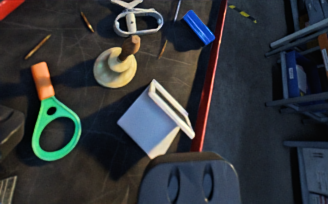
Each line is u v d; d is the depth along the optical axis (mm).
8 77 306
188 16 507
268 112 1537
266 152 1349
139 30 463
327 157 1218
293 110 1495
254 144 1333
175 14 524
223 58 1581
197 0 620
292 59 1613
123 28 445
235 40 1763
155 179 84
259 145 1349
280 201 1225
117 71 345
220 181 88
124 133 346
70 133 310
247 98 1501
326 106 1306
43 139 291
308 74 1735
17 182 259
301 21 2143
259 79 1670
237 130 1321
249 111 1449
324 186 1161
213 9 638
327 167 1193
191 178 87
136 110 371
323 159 1231
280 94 1708
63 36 374
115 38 424
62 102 324
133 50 293
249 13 2091
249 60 1725
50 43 357
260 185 1211
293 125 1603
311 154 1302
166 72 444
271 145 1398
